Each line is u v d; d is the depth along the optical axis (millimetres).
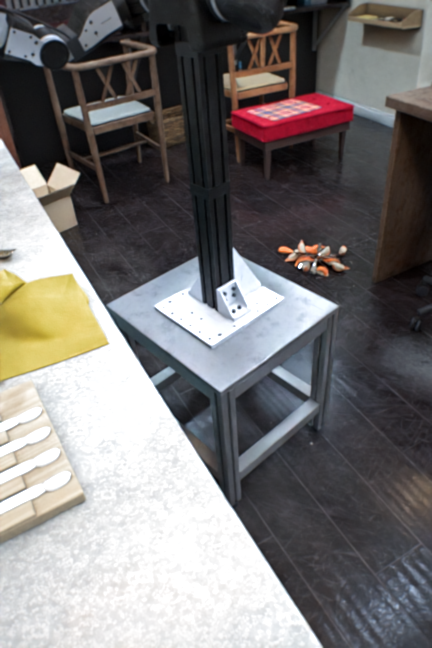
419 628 1086
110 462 419
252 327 1210
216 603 325
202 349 1161
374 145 3347
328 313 1233
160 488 397
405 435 1503
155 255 2413
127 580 341
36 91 3193
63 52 911
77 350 532
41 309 559
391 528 1278
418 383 1662
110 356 523
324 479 1406
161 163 3331
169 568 346
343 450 1478
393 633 1083
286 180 2986
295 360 1789
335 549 1246
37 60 898
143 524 374
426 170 1894
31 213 804
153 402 469
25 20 884
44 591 338
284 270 2239
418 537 1253
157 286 1372
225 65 3712
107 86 2575
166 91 3607
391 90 3506
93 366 513
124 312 1291
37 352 532
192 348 1166
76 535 369
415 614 1110
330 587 1174
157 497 391
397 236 2021
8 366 519
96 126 2690
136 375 499
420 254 2165
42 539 368
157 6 854
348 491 1371
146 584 338
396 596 1145
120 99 2646
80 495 385
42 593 337
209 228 1108
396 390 1645
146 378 495
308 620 1120
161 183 3073
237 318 1217
